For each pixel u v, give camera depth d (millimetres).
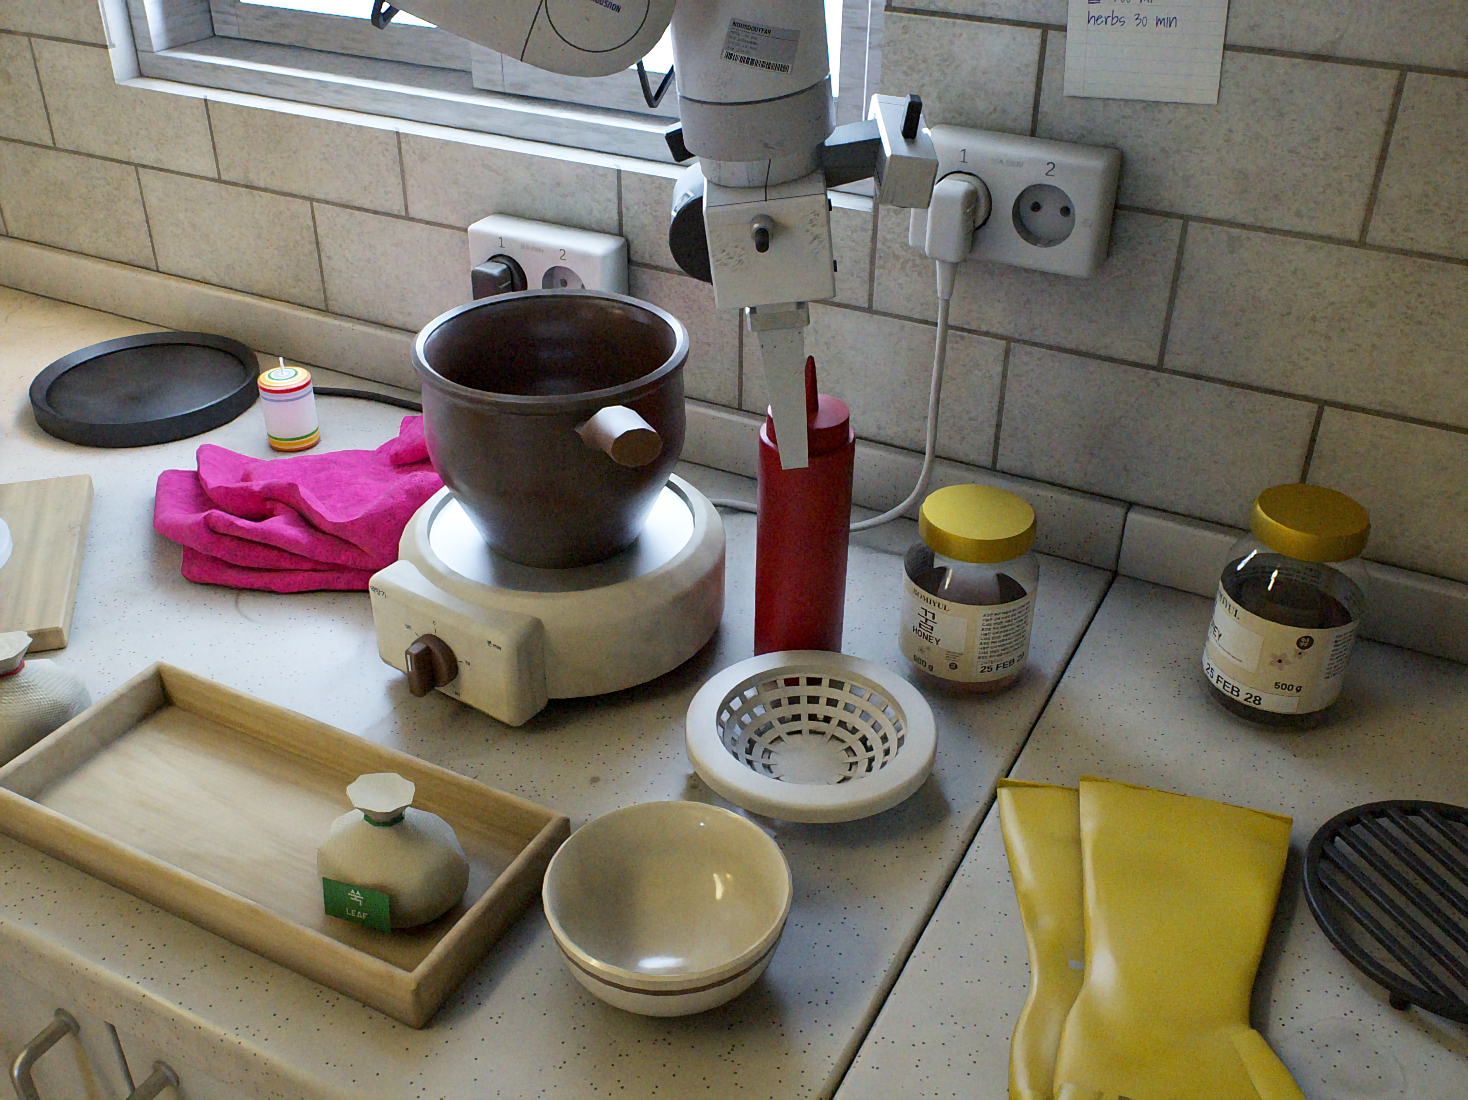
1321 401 883
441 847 697
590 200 1062
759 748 820
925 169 678
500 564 864
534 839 726
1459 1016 655
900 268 972
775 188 695
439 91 1131
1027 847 757
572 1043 656
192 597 960
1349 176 815
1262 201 843
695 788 803
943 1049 654
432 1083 636
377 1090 633
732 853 714
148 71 1246
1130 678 893
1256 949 690
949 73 893
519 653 807
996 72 879
